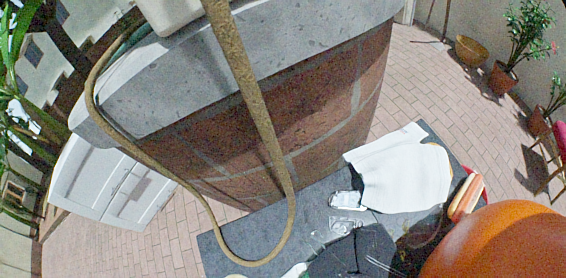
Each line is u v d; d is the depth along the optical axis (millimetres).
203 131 236
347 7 143
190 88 149
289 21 133
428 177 241
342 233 271
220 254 301
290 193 223
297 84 228
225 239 316
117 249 932
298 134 319
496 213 90
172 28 98
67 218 1391
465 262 86
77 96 3158
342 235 264
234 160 320
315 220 298
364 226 269
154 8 79
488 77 877
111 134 138
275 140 141
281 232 301
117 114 142
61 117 3078
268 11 119
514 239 50
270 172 400
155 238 928
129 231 1002
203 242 321
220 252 303
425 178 245
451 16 1053
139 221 926
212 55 132
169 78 133
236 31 72
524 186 414
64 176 429
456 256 102
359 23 166
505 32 540
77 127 149
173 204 1038
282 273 261
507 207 82
